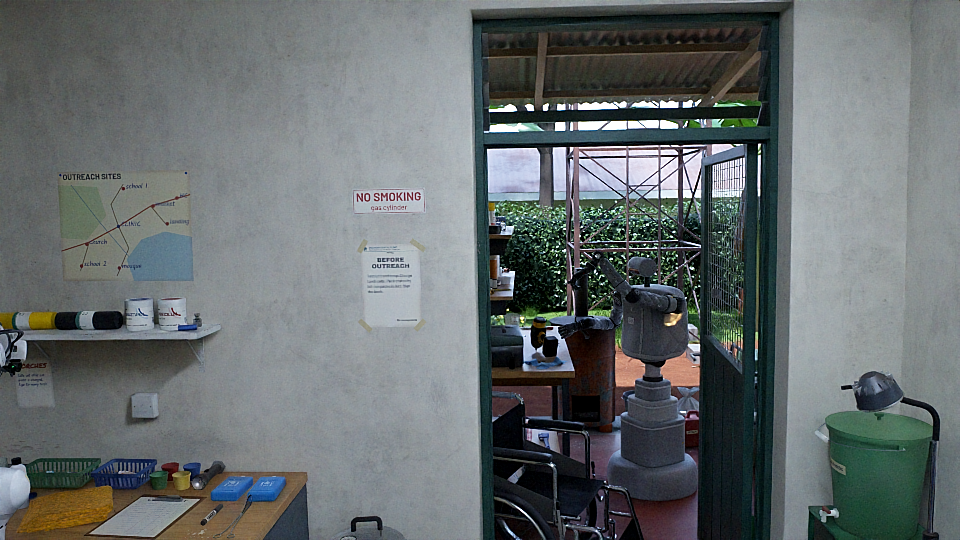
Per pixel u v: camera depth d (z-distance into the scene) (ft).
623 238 42.222
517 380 15.227
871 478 7.471
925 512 7.945
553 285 42.076
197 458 8.966
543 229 42.298
